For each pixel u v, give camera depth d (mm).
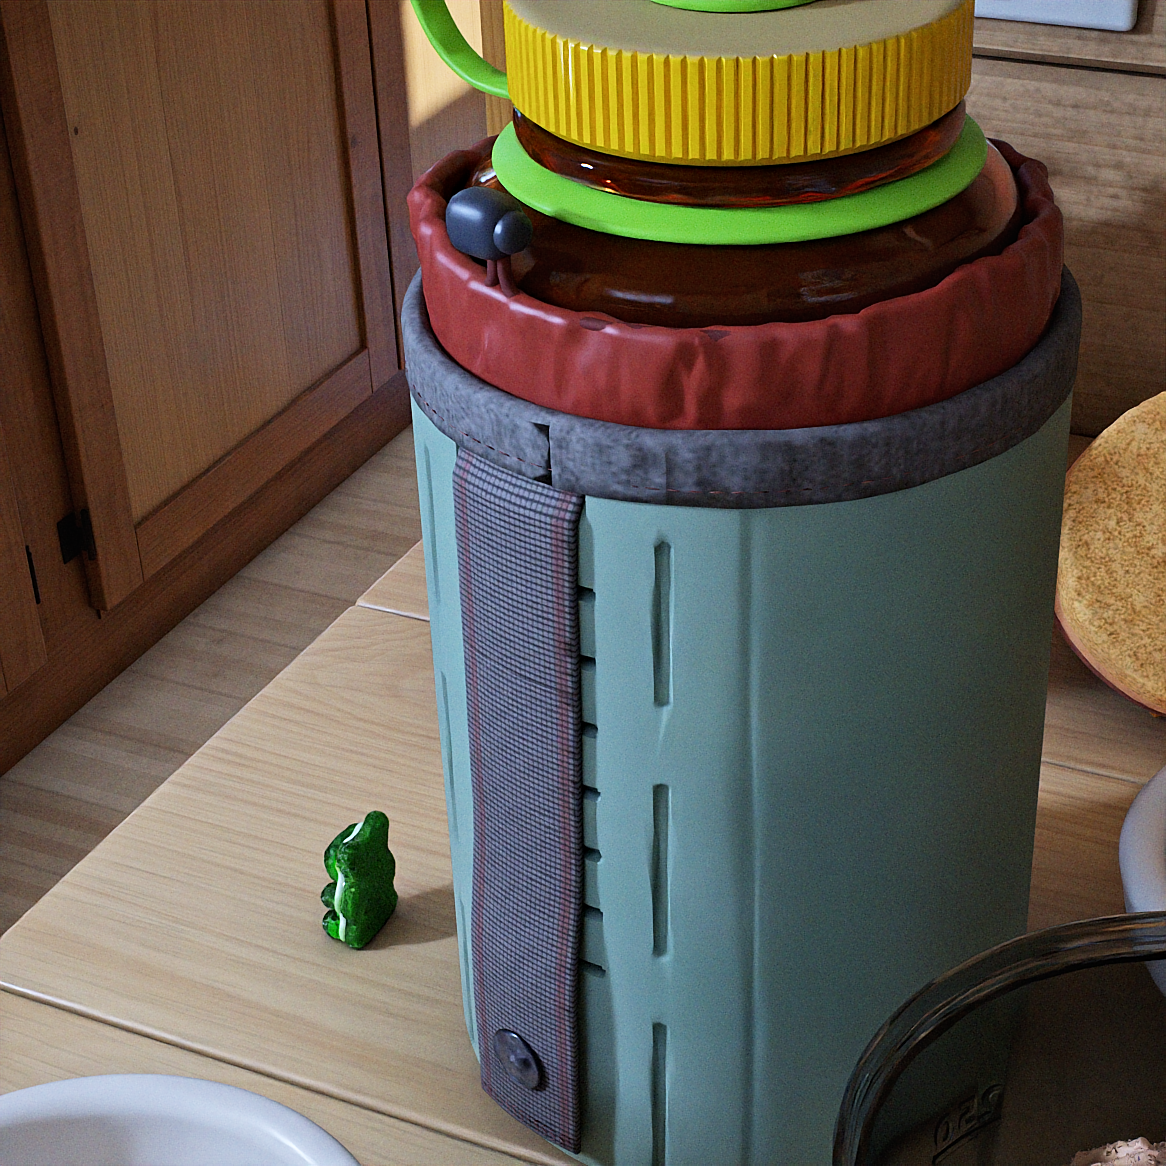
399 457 2583
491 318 351
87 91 1966
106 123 1999
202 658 2245
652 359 335
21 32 1863
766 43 329
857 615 354
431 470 377
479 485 360
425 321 376
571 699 368
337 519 2469
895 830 380
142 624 2243
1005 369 353
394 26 2386
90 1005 484
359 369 2470
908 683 365
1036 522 371
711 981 393
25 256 1959
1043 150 645
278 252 2290
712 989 393
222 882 518
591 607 359
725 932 386
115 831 536
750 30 334
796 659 357
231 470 2284
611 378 339
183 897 514
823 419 339
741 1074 404
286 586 2355
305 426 2394
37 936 504
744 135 330
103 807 2044
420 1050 469
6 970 495
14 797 2062
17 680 2040
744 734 364
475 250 340
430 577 396
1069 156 642
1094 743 549
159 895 515
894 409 342
